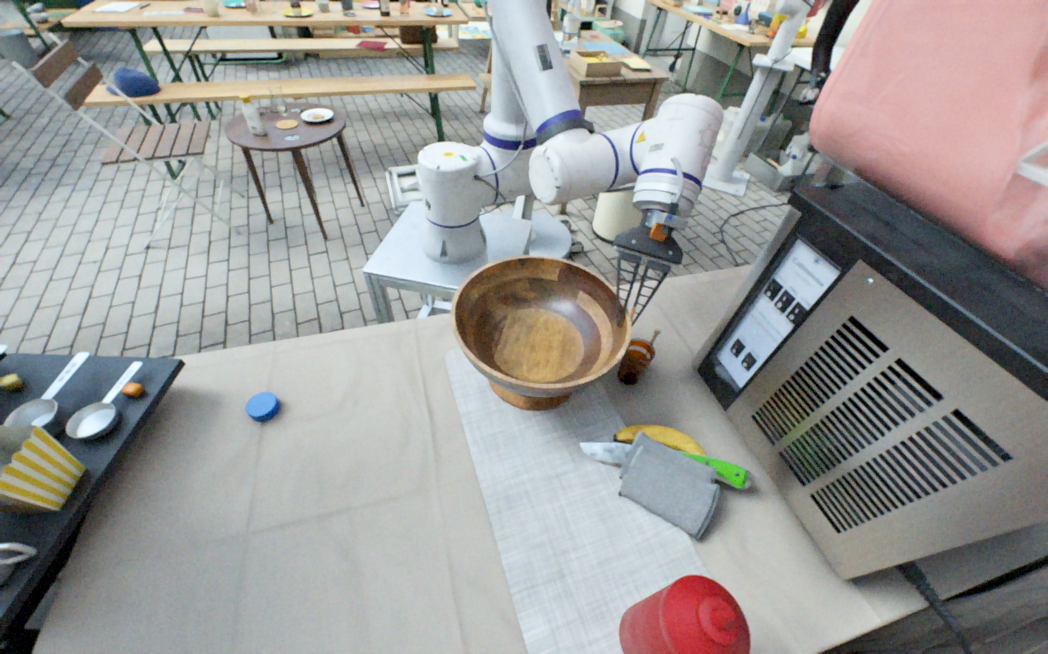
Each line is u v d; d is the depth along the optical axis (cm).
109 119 306.3
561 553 57.9
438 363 79.4
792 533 61.6
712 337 72.8
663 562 57.8
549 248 215.6
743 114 257.3
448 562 56.6
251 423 68.9
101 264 199.9
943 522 43.0
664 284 99.0
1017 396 35.9
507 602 53.8
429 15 263.8
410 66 425.9
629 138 68.8
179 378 74.0
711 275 102.3
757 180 295.6
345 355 79.5
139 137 195.5
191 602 52.0
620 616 53.3
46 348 164.6
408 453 66.8
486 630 51.7
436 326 85.9
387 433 69.0
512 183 111.8
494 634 51.5
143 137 195.9
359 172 272.8
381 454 66.5
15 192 236.4
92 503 59.2
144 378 65.3
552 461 67.0
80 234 213.8
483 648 50.5
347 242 221.3
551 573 56.2
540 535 59.4
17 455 46.3
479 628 51.8
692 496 60.4
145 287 190.6
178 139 196.3
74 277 192.9
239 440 66.8
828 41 55.2
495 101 100.8
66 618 50.3
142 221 224.1
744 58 349.3
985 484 39.1
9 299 181.1
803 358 55.8
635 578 56.3
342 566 55.6
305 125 198.3
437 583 54.8
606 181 69.8
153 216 227.8
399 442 68.0
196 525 58.0
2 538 49.3
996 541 62.4
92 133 289.6
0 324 171.4
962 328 38.7
